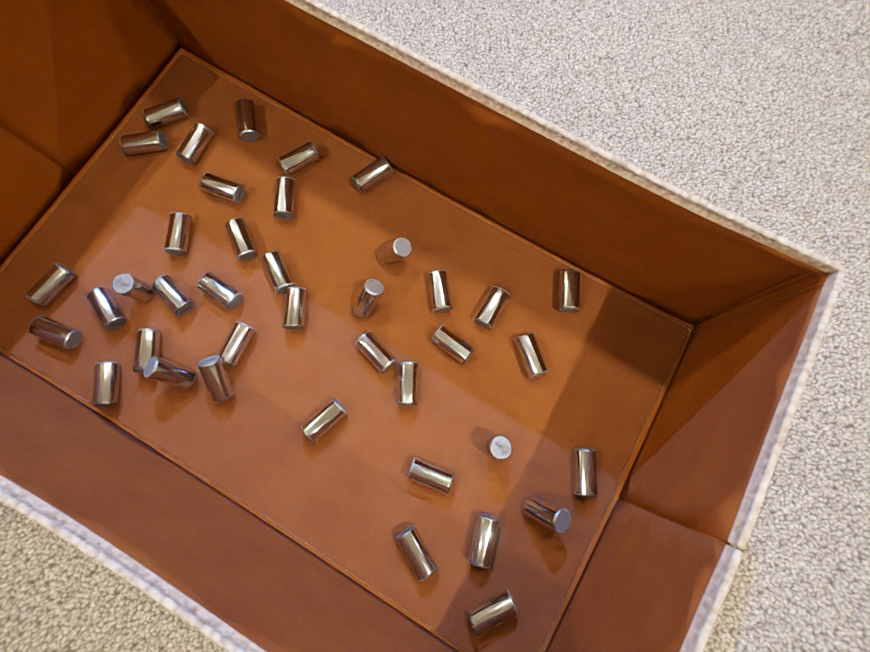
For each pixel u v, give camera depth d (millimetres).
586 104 488
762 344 315
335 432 416
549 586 390
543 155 326
